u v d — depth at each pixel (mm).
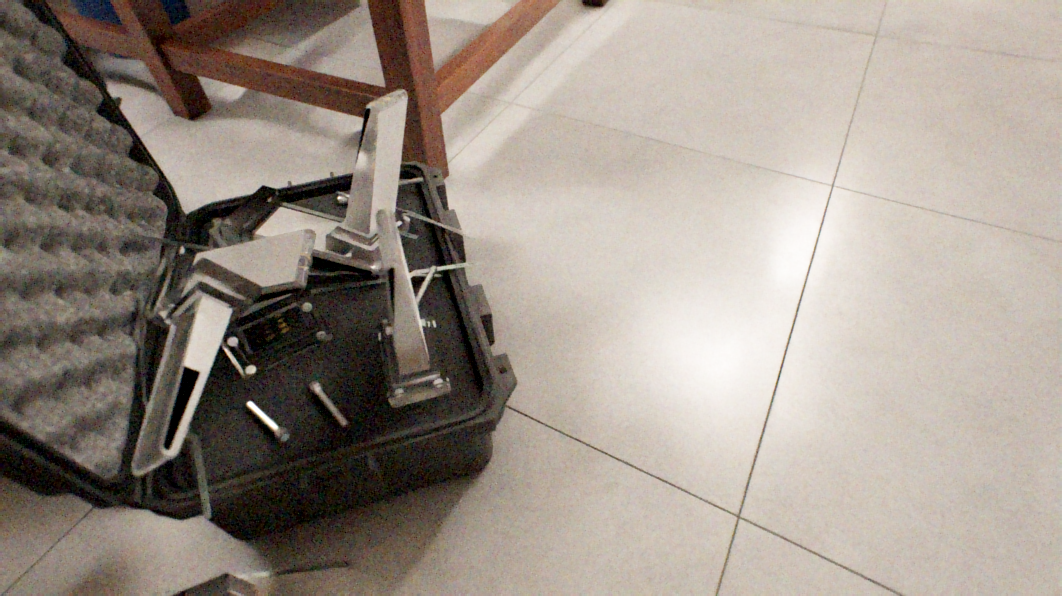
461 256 668
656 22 1295
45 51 507
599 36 1258
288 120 1071
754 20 1280
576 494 564
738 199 859
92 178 518
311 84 871
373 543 539
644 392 639
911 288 726
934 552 514
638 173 913
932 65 1106
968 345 663
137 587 522
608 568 516
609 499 559
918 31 1205
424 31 741
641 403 630
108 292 491
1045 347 657
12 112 441
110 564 537
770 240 796
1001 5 1267
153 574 529
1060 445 578
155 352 523
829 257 769
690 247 793
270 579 521
